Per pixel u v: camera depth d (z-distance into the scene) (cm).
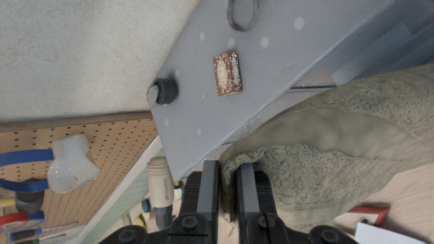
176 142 43.5
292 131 13.4
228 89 30.5
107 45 37.7
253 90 29.5
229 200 12.0
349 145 14.7
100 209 127.0
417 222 44.8
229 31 31.6
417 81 17.7
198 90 37.5
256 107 29.3
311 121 14.0
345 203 17.1
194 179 12.1
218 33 33.2
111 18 33.9
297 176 13.2
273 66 27.1
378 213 46.9
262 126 14.2
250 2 28.7
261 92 28.6
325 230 8.4
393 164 21.7
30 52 33.8
